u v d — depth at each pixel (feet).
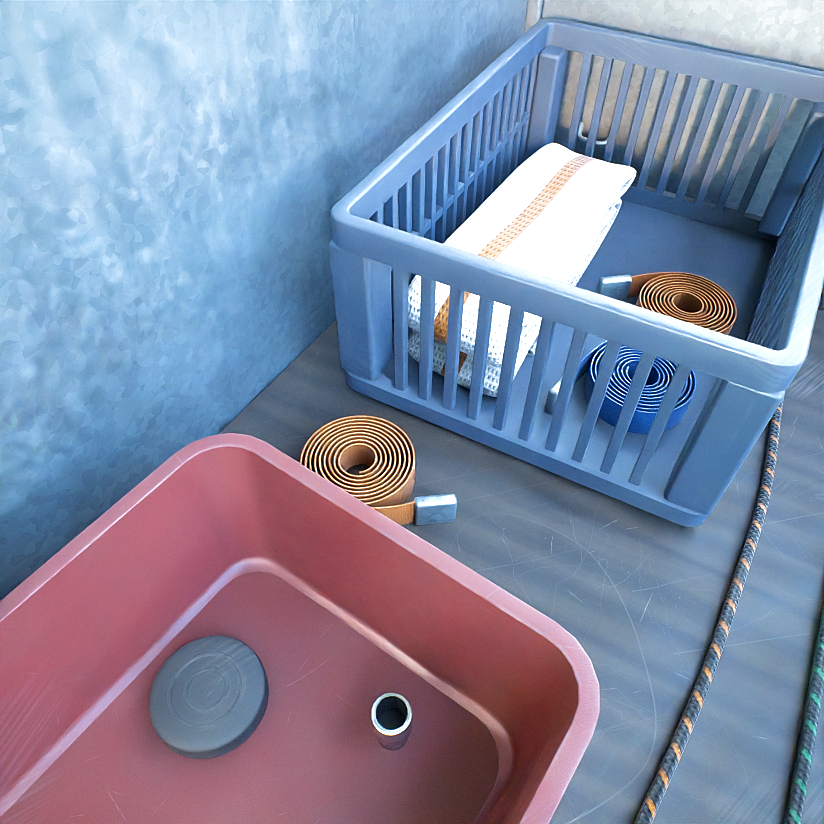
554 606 1.473
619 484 1.587
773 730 1.311
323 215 1.805
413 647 1.352
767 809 1.224
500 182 2.334
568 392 1.481
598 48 2.165
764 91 2.026
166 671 1.291
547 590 1.498
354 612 1.425
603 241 2.304
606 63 2.184
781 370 1.184
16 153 1.031
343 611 1.439
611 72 2.388
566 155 2.205
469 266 1.357
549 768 0.936
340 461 1.631
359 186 1.532
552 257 1.804
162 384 1.524
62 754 1.261
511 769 1.242
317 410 1.834
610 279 2.029
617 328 1.286
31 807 1.205
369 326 1.641
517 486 1.678
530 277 1.324
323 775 1.242
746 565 1.513
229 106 1.364
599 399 1.450
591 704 0.991
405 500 1.624
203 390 1.662
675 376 1.313
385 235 1.415
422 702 1.327
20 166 1.044
